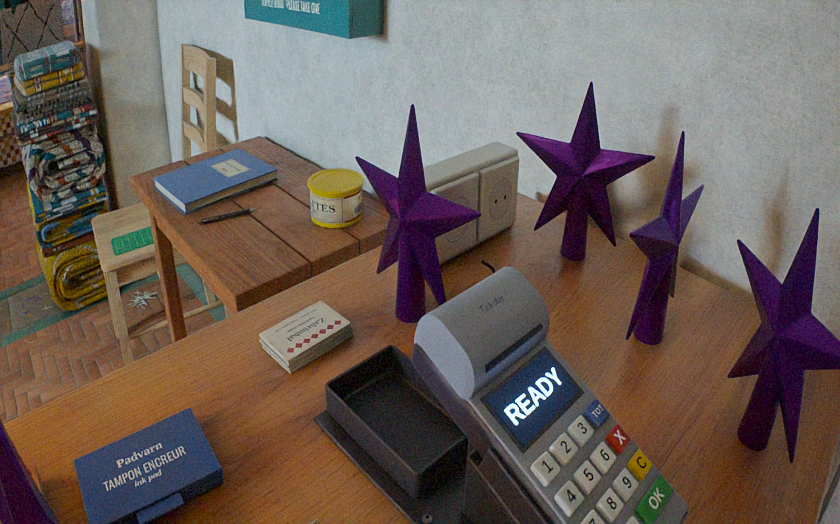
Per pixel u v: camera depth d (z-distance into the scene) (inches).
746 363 18.78
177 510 16.25
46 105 79.57
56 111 81.00
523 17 35.92
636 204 33.14
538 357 14.96
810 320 15.43
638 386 21.35
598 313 25.56
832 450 17.33
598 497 12.60
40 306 92.62
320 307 24.65
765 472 17.10
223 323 24.53
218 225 47.71
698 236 30.34
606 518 12.24
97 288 94.07
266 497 16.98
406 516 16.48
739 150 27.12
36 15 129.71
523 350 14.67
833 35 21.15
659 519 12.55
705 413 19.88
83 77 84.55
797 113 23.94
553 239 31.52
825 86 22.27
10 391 73.26
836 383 20.50
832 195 23.31
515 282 15.33
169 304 61.94
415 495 16.77
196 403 20.29
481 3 38.24
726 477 17.18
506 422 13.33
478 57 39.80
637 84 31.03
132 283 100.34
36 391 74.16
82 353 82.59
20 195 135.80
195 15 76.92
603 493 12.71
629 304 26.16
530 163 38.76
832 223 23.61
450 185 27.22
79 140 84.73
